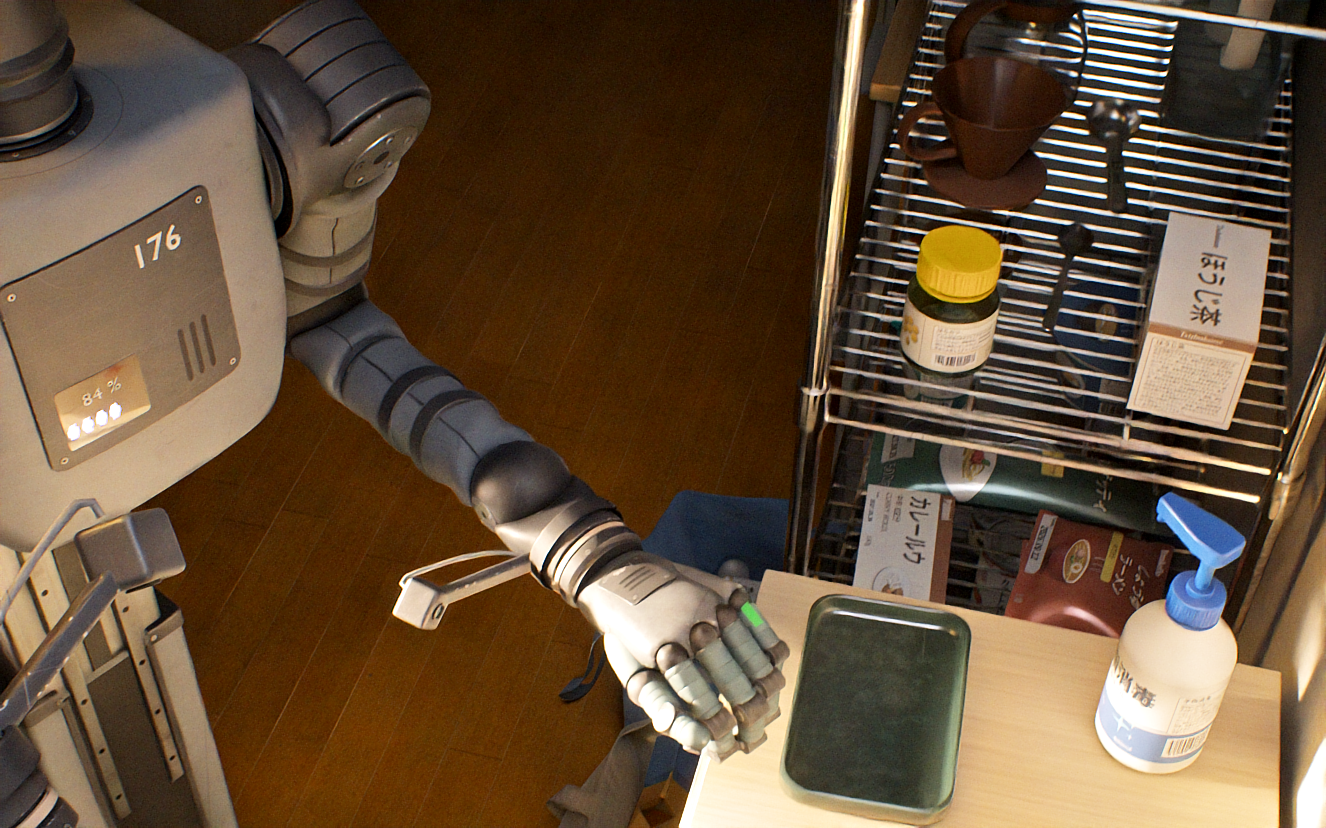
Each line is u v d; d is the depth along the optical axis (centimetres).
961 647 118.2
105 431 92.0
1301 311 146.3
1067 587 140.3
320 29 96.3
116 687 129.5
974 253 118.0
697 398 276.9
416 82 98.6
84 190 83.3
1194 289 118.6
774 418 274.2
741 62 346.2
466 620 243.1
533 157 321.0
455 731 229.7
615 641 102.1
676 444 269.3
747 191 316.1
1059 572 141.6
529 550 107.3
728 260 301.8
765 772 111.2
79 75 88.5
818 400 121.8
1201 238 122.6
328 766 225.1
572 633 242.1
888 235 198.0
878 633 119.1
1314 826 105.6
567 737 229.7
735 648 100.7
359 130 96.2
